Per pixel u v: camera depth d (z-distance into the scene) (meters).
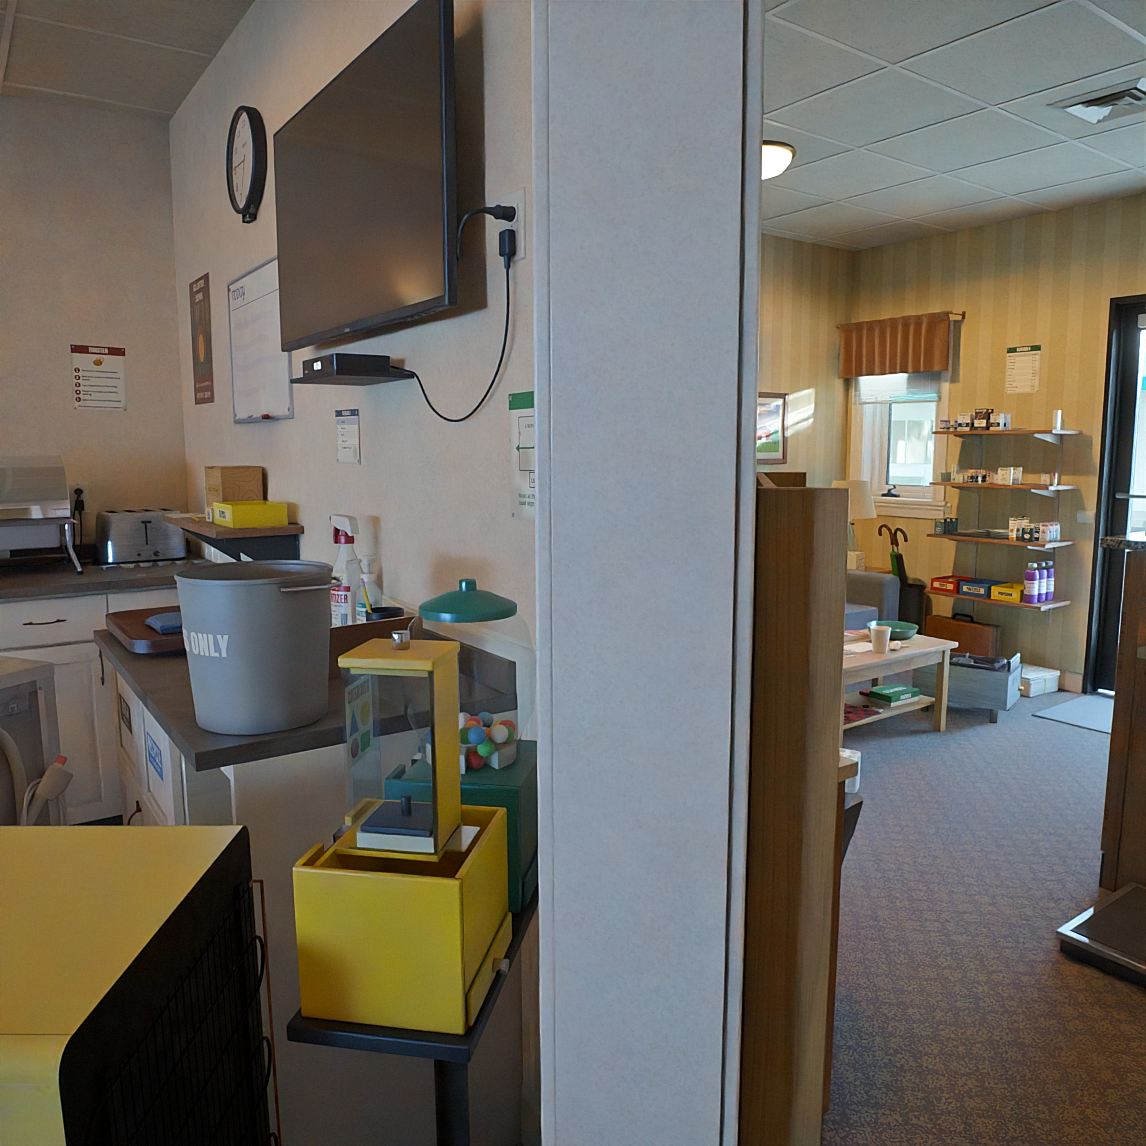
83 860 1.069
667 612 0.749
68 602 2.852
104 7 2.522
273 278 2.522
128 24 2.630
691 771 0.764
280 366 2.530
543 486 0.757
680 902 0.781
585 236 0.718
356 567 2.011
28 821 1.848
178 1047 0.960
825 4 2.541
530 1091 1.687
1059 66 2.937
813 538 0.799
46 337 3.298
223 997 1.057
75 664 2.888
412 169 1.595
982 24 2.648
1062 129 3.535
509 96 1.479
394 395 1.938
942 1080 1.887
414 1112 1.578
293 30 2.272
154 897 0.982
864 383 5.803
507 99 1.485
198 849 1.102
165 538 3.324
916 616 5.470
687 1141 0.812
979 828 3.152
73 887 1.002
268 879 1.378
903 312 5.583
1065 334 4.787
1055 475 4.678
